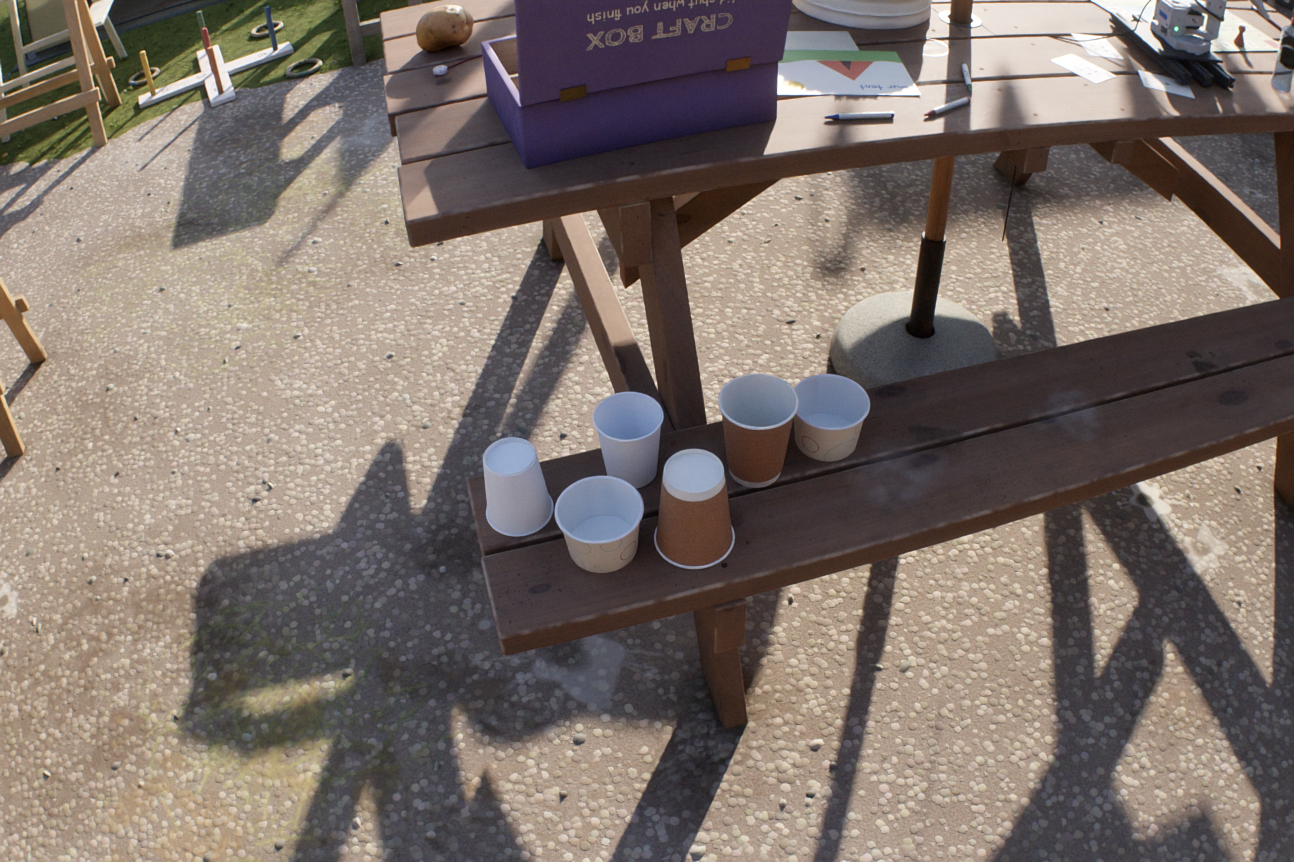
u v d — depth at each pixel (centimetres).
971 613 160.3
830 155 119.7
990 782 139.2
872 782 140.9
